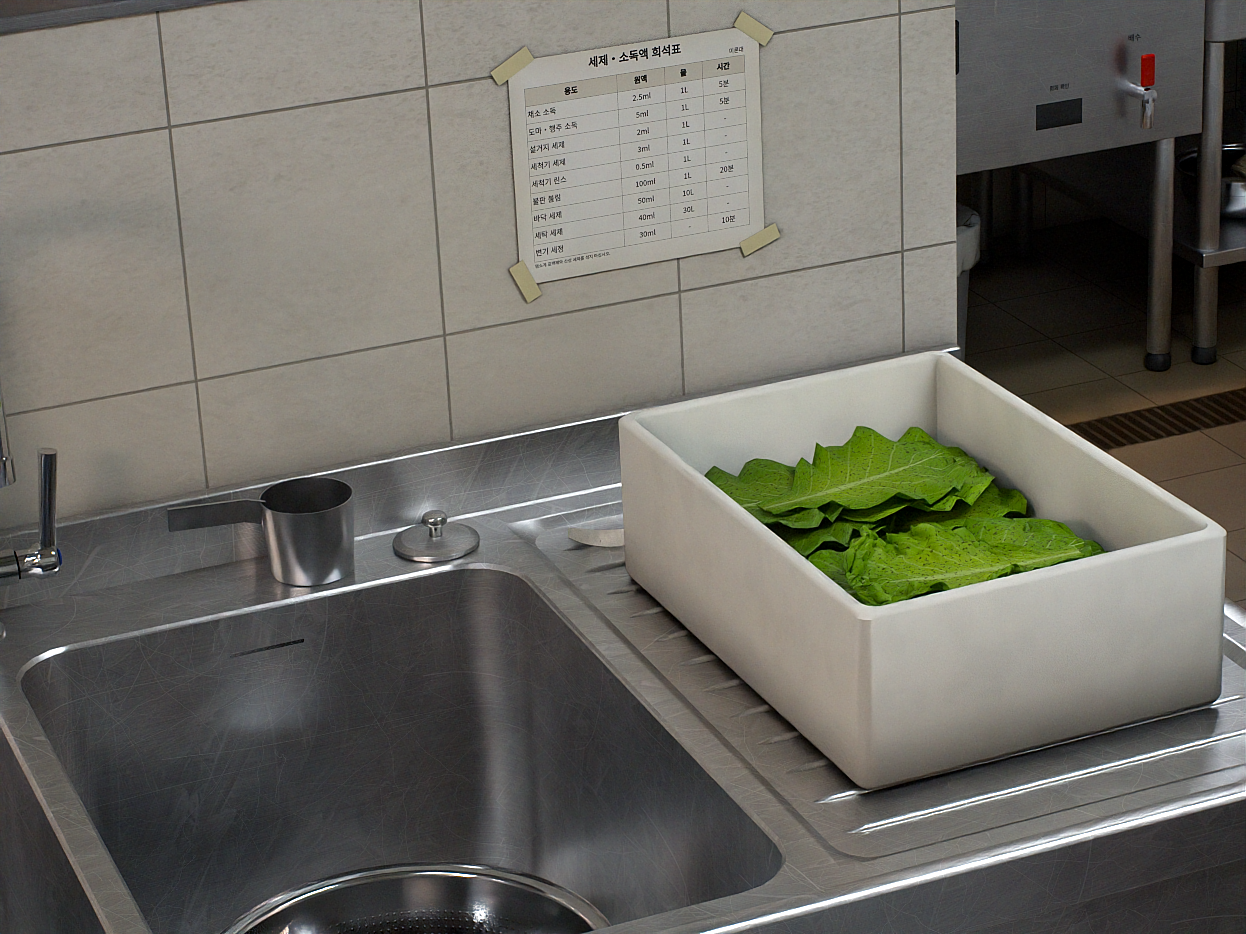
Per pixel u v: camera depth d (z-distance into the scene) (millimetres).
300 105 2328
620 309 2491
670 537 2272
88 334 2326
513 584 2388
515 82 2387
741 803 2035
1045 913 1987
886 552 2184
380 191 2377
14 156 2257
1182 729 2111
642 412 2331
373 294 2404
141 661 2321
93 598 2371
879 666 2009
